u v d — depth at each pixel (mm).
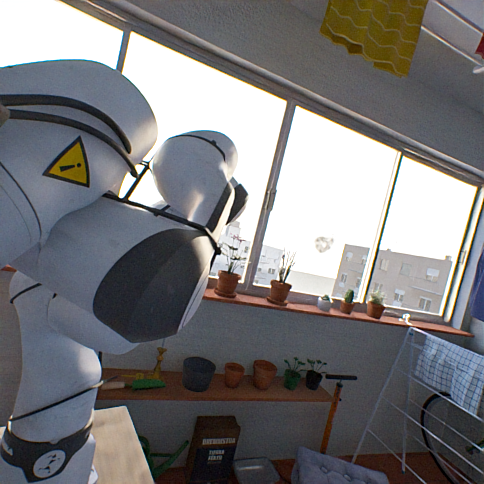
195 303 224
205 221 287
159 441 1565
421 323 2177
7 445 419
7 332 1270
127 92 195
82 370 451
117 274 196
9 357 1284
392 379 2125
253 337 1690
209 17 1410
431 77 1853
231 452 1562
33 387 415
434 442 2358
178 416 1586
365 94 1766
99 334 384
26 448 412
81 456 472
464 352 1623
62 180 160
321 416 1934
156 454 1457
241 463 1706
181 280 205
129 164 199
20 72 155
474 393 1538
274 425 1812
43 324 428
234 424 1591
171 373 1517
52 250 203
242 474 1671
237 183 599
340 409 1985
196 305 229
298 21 1568
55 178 155
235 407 1702
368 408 2074
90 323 386
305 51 1601
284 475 1729
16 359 1294
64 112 157
